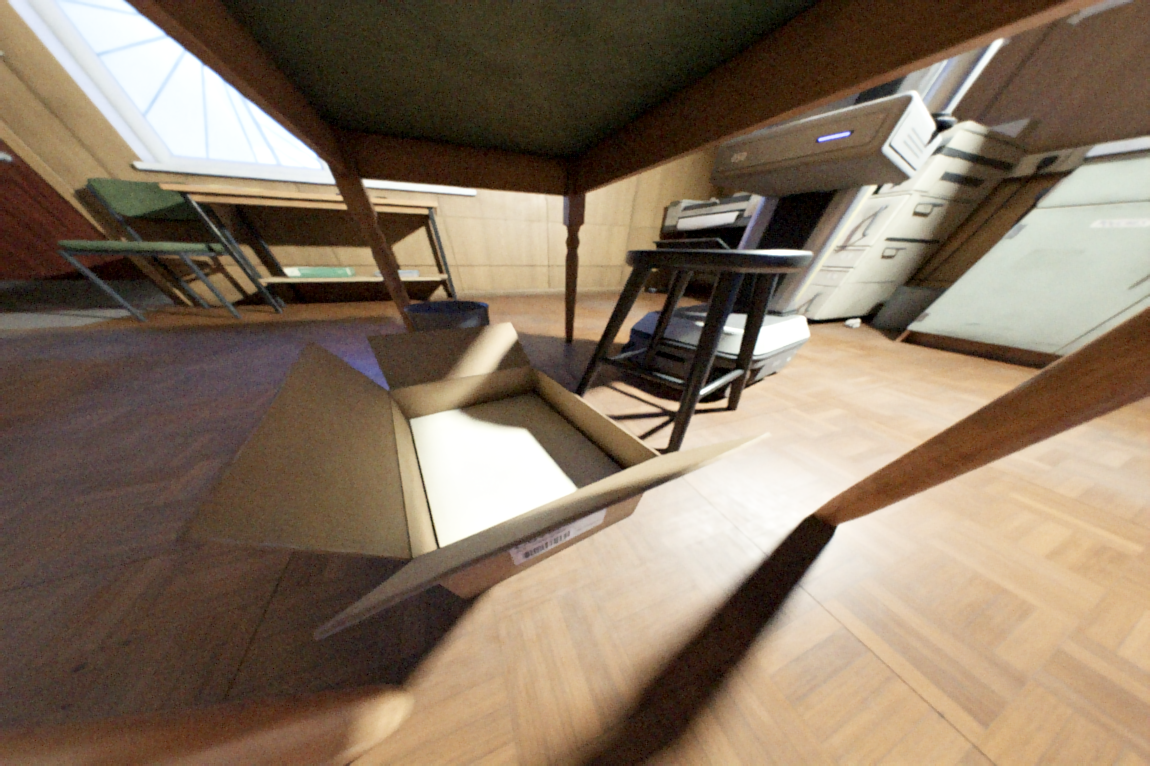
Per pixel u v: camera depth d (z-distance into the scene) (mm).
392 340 456
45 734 73
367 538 177
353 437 250
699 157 2232
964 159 1093
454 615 305
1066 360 215
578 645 283
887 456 561
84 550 363
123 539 377
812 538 395
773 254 345
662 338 798
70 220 1456
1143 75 996
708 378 763
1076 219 876
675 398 773
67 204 1419
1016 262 987
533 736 230
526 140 649
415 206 1537
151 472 489
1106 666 275
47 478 473
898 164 471
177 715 98
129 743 82
